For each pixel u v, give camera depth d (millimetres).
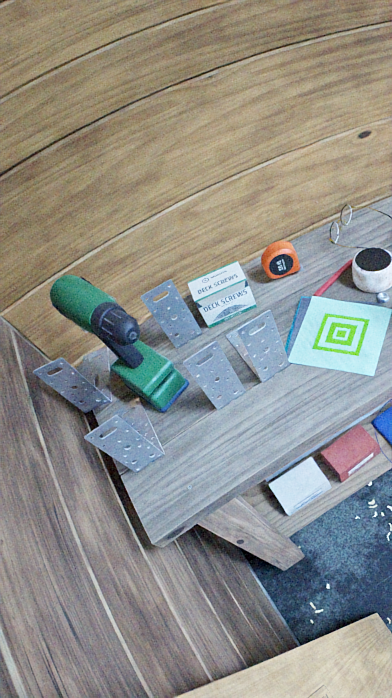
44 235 526
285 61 520
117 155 502
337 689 640
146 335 748
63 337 697
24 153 412
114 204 564
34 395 578
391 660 1082
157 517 640
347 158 759
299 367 722
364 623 1103
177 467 666
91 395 662
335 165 759
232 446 677
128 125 475
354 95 638
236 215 732
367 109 678
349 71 590
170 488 655
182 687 519
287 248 724
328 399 703
